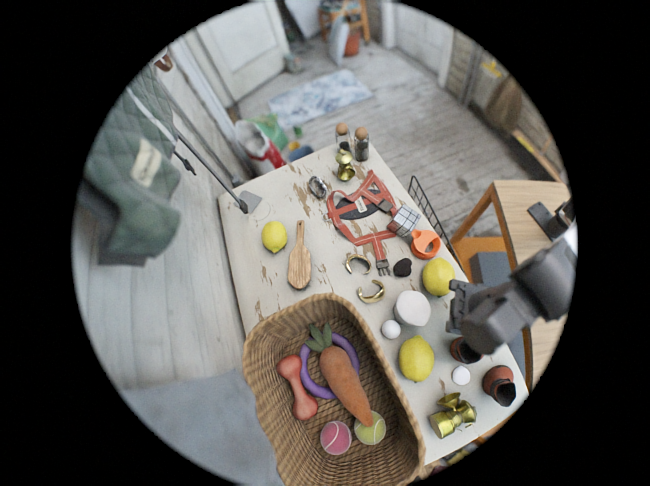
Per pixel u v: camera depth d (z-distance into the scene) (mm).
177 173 308
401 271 546
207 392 215
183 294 427
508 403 345
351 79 2017
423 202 1357
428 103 1716
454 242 1083
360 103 1849
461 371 451
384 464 353
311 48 2468
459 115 1607
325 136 1749
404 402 324
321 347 484
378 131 1671
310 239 665
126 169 224
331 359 442
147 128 298
